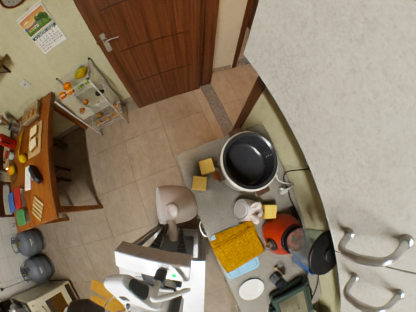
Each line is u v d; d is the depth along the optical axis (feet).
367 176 0.370
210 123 5.776
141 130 5.681
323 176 0.614
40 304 1.965
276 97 0.757
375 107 0.274
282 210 2.420
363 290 0.346
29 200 2.599
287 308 1.729
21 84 2.350
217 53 5.294
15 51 1.482
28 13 0.993
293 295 1.780
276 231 1.962
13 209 2.285
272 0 0.418
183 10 2.685
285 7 0.391
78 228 4.787
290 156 2.348
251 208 2.049
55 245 4.518
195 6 2.654
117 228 4.882
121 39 2.845
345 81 0.347
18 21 0.944
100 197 5.101
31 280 2.785
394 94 0.194
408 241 0.169
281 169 2.574
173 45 3.658
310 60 0.445
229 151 2.409
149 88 5.017
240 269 2.190
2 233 2.690
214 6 2.869
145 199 5.143
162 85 5.132
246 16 3.802
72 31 2.258
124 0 1.938
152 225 4.956
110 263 4.560
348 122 0.400
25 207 2.544
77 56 2.998
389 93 0.209
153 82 4.813
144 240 3.329
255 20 0.587
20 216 2.270
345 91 0.364
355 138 0.390
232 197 2.464
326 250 1.119
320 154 0.597
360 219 0.421
